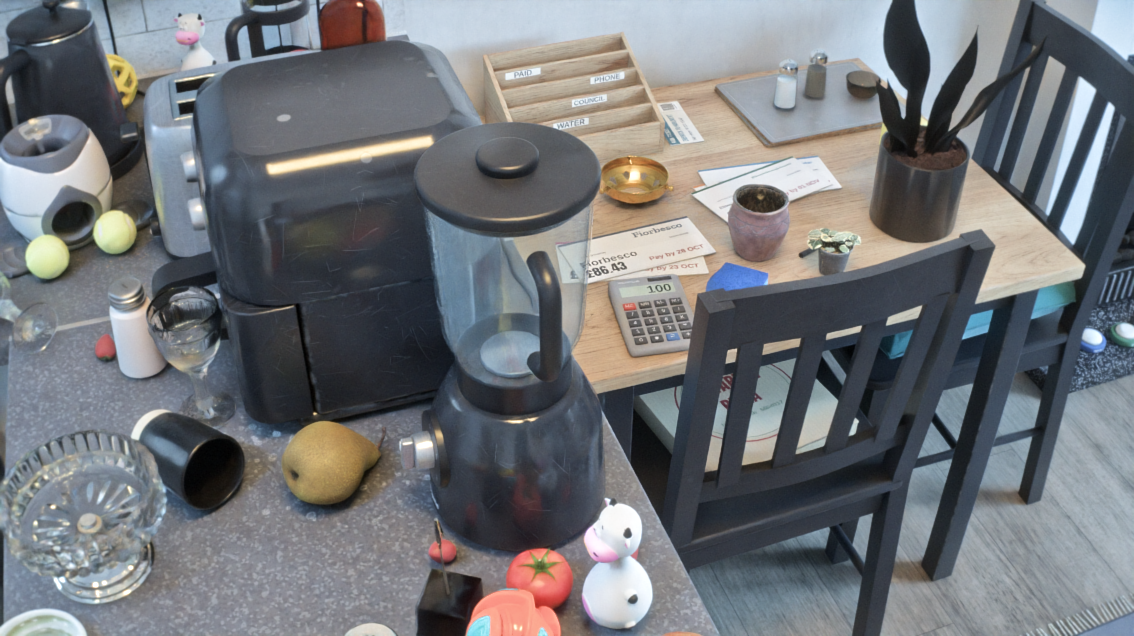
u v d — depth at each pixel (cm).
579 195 93.2
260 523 115.1
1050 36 209.1
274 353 116.8
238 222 108.6
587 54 204.6
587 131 197.1
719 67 223.9
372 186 110.3
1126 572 224.6
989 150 229.0
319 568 110.9
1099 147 246.2
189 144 137.3
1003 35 242.1
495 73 196.6
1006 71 220.0
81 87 154.8
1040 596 220.6
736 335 145.3
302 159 108.9
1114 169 198.5
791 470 169.1
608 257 176.7
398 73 120.8
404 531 114.7
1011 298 183.7
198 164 114.8
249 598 107.9
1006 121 225.8
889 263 147.6
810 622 217.0
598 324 165.4
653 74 220.1
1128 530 233.1
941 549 218.3
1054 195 250.0
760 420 187.1
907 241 181.4
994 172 229.5
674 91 217.0
